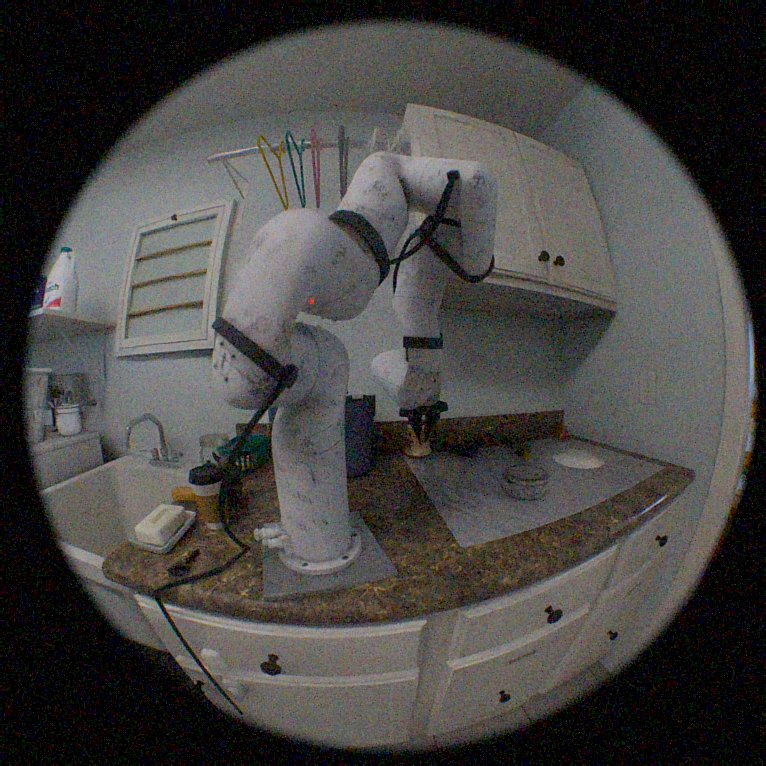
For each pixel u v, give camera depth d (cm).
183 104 46.6
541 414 94.1
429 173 24.2
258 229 74.8
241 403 20.6
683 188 29.3
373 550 32.2
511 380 92.9
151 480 61.7
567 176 59.1
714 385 32.9
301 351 23.4
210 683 19.7
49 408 55.6
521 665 29.7
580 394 87.7
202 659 19.4
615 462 55.6
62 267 37.1
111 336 65.9
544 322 94.3
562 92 48.3
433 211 28.4
